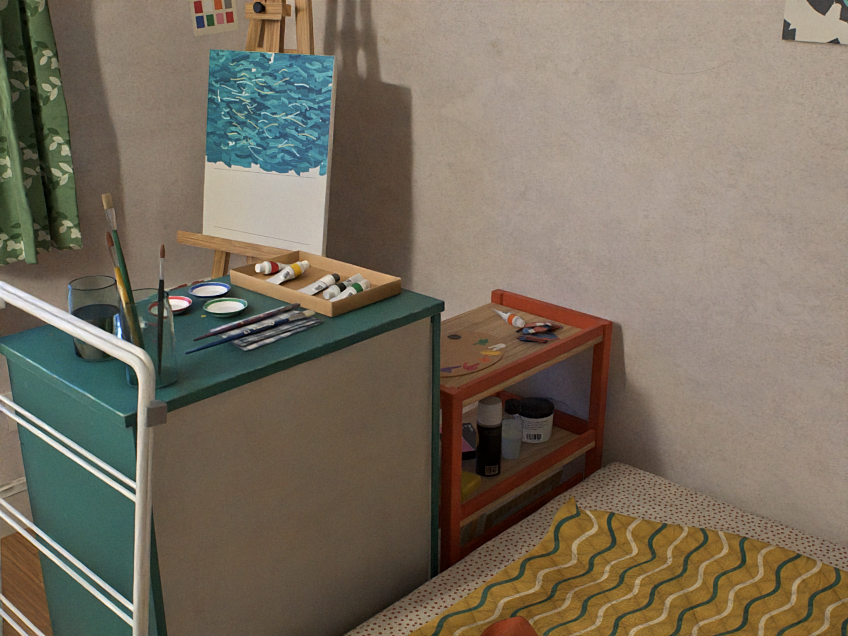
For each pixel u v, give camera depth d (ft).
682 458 7.857
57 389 5.171
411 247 9.392
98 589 5.507
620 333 7.966
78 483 5.303
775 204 6.768
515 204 8.376
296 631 5.975
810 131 6.464
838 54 6.205
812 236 6.642
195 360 5.257
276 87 8.164
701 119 6.988
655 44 7.083
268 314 5.777
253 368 5.159
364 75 9.231
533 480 7.553
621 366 8.044
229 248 8.510
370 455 6.082
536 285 8.447
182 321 5.817
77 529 5.488
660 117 7.211
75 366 5.170
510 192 8.380
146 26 8.731
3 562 8.492
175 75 9.078
